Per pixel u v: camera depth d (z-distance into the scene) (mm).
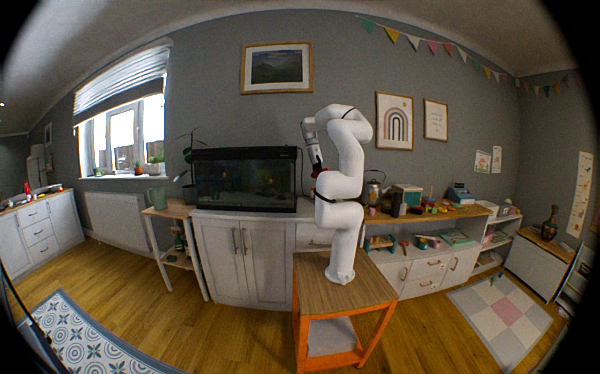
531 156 927
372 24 1046
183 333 845
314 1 1009
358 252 850
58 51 493
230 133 1309
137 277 1262
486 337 490
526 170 1026
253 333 950
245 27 1116
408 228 1362
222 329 950
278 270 1051
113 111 1464
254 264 1051
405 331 848
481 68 999
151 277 1318
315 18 1076
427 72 1104
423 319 899
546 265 444
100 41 820
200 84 1234
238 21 1103
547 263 438
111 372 333
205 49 1165
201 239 1028
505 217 1012
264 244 1016
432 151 1245
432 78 1111
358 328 962
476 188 1275
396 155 1275
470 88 1077
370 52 1116
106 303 825
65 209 1244
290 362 746
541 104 618
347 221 597
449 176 1276
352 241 616
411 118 1191
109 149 1574
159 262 1139
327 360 650
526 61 569
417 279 1038
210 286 1111
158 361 575
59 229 1102
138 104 1453
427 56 1068
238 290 1109
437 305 981
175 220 1414
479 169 1232
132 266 1393
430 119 1177
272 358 770
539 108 667
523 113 948
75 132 1369
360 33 1083
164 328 837
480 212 903
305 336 534
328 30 1097
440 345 637
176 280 1362
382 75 1152
